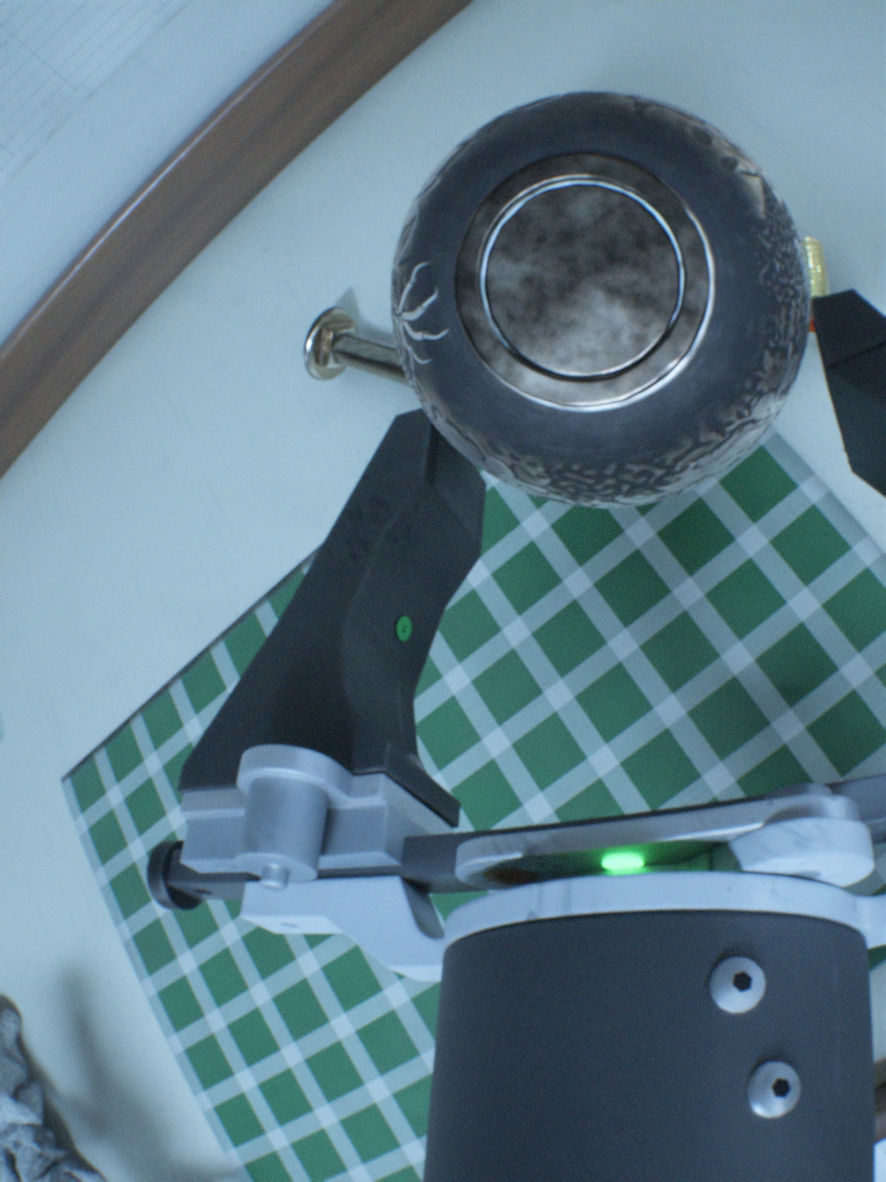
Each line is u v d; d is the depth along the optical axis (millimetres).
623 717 388
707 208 128
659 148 129
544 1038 86
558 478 149
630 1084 79
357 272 522
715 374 134
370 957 408
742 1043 81
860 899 99
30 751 545
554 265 133
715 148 132
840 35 425
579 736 394
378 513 169
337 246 535
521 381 135
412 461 173
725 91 447
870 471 150
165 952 458
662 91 464
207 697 487
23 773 543
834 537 366
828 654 356
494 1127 83
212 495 526
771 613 371
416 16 535
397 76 557
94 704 528
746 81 443
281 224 563
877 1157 605
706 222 128
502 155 134
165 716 497
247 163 556
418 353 148
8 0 392
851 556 361
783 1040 81
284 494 502
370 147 548
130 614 532
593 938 90
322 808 131
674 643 386
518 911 97
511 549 431
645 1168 74
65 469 595
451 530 178
